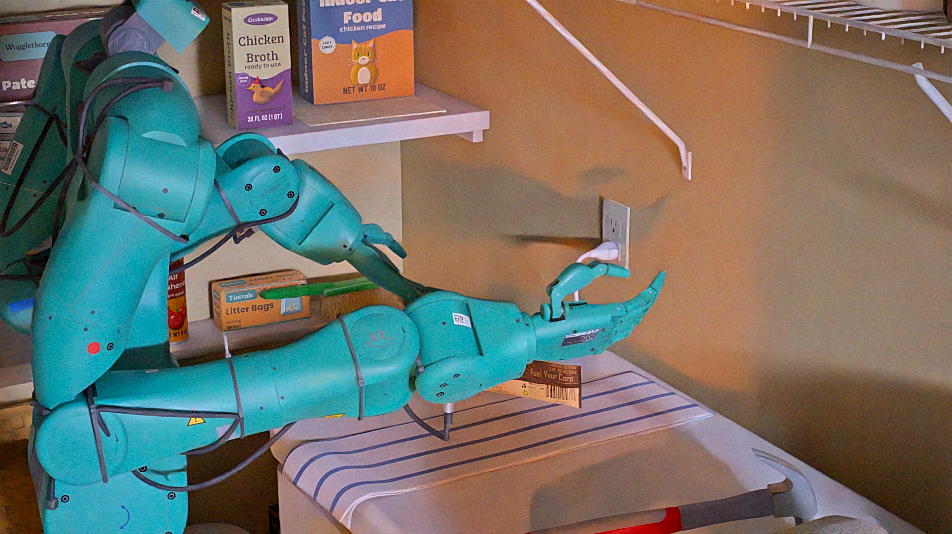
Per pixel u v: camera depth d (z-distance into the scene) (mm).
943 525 2009
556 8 2628
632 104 2475
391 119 2814
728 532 1913
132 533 1827
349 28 2911
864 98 2019
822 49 1598
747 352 2312
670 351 2485
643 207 2491
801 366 2209
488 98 2874
